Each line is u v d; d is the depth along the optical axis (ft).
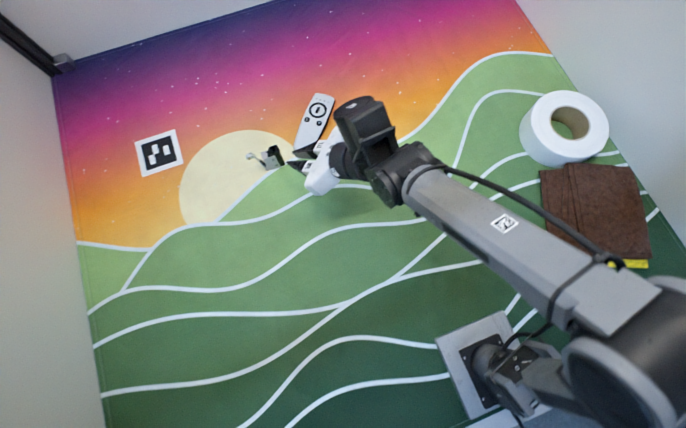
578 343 0.693
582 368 0.696
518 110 2.414
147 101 2.450
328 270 2.092
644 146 2.138
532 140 2.212
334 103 2.407
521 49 2.567
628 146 2.239
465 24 2.639
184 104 2.441
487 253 0.913
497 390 1.458
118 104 2.444
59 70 2.490
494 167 2.287
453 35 2.608
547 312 0.805
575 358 0.697
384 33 2.617
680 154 1.955
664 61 1.862
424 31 2.621
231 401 1.885
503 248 0.875
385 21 2.651
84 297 2.046
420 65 2.530
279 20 2.659
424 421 1.852
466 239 0.981
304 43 2.593
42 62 2.409
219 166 2.299
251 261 2.110
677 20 1.739
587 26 2.210
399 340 1.973
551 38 2.508
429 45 2.582
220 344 1.971
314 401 1.883
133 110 2.429
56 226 2.037
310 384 1.908
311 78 2.501
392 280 2.072
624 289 0.702
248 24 2.649
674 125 1.930
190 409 1.874
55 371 1.683
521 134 2.318
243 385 1.908
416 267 2.095
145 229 2.173
